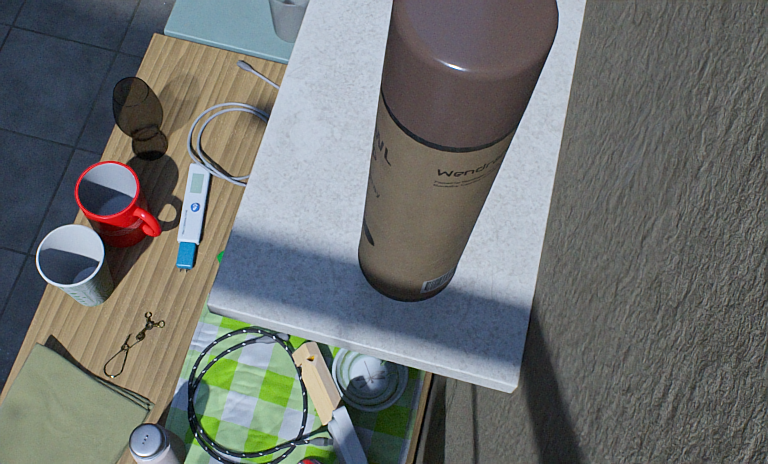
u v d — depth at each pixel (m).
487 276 0.519
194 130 1.162
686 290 0.256
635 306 0.304
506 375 0.495
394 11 0.302
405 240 0.429
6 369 1.835
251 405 1.015
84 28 2.191
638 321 0.296
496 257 0.524
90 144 2.058
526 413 0.453
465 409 0.719
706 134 0.274
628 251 0.332
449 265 0.471
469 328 0.505
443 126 0.323
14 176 2.018
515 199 0.540
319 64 0.576
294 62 0.576
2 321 1.877
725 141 0.255
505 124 0.328
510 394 0.517
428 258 0.446
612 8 0.500
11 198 1.995
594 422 0.319
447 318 0.508
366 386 1.019
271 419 1.009
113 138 1.154
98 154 2.050
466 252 0.525
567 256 0.449
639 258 0.314
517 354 0.500
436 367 0.499
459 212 0.396
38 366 1.010
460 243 0.444
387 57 0.323
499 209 0.537
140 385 1.022
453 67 0.291
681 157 0.294
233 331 1.051
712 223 0.248
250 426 1.005
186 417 1.007
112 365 1.030
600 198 0.405
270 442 0.999
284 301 0.509
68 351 1.036
